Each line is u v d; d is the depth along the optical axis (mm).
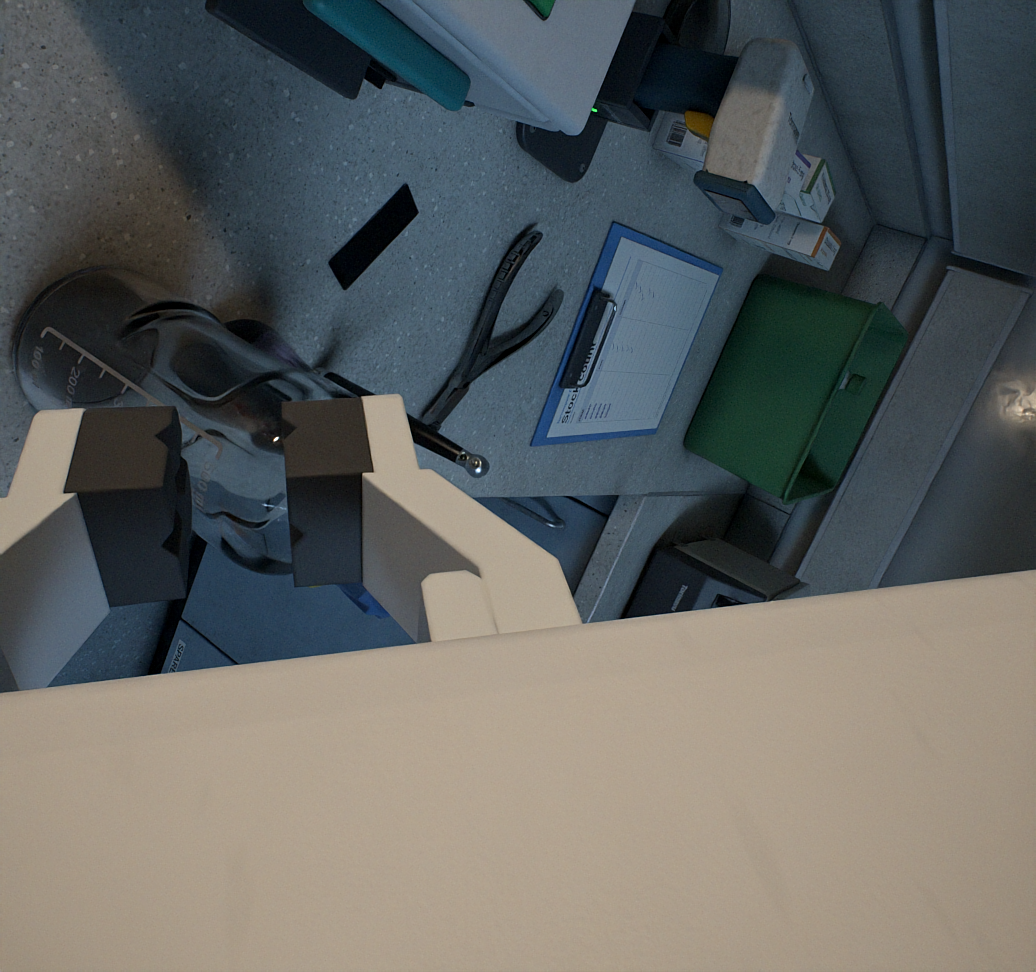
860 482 1584
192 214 419
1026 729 62
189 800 51
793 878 52
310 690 59
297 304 502
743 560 1508
